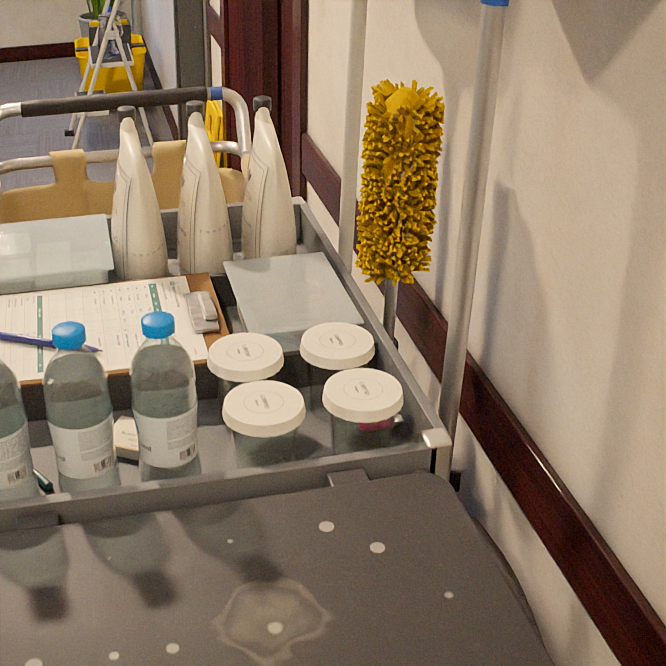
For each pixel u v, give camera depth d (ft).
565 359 3.445
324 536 2.892
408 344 5.195
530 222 3.596
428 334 4.721
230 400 3.284
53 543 2.826
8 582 2.676
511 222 3.759
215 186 4.339
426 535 2.902
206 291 4.187
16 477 2.998
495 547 3.020
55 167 5.826
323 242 4.628
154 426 3.031
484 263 4.068
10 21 20.052
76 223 4.811
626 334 3.014
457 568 2.780
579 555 3.384
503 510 4.155
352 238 4.856
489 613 2.625
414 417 3.557
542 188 3.466
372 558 2.813
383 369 3.878
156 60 18.216
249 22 9.661
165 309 4.077
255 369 3.455
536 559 3.865
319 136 6.560
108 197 6.003
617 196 2.970
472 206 3.260
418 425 3.522
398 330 5.339
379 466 3.236
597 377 3.229
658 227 2.767
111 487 3.037
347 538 2.886
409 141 3.804
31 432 3.603
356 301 4.159
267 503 3.018
